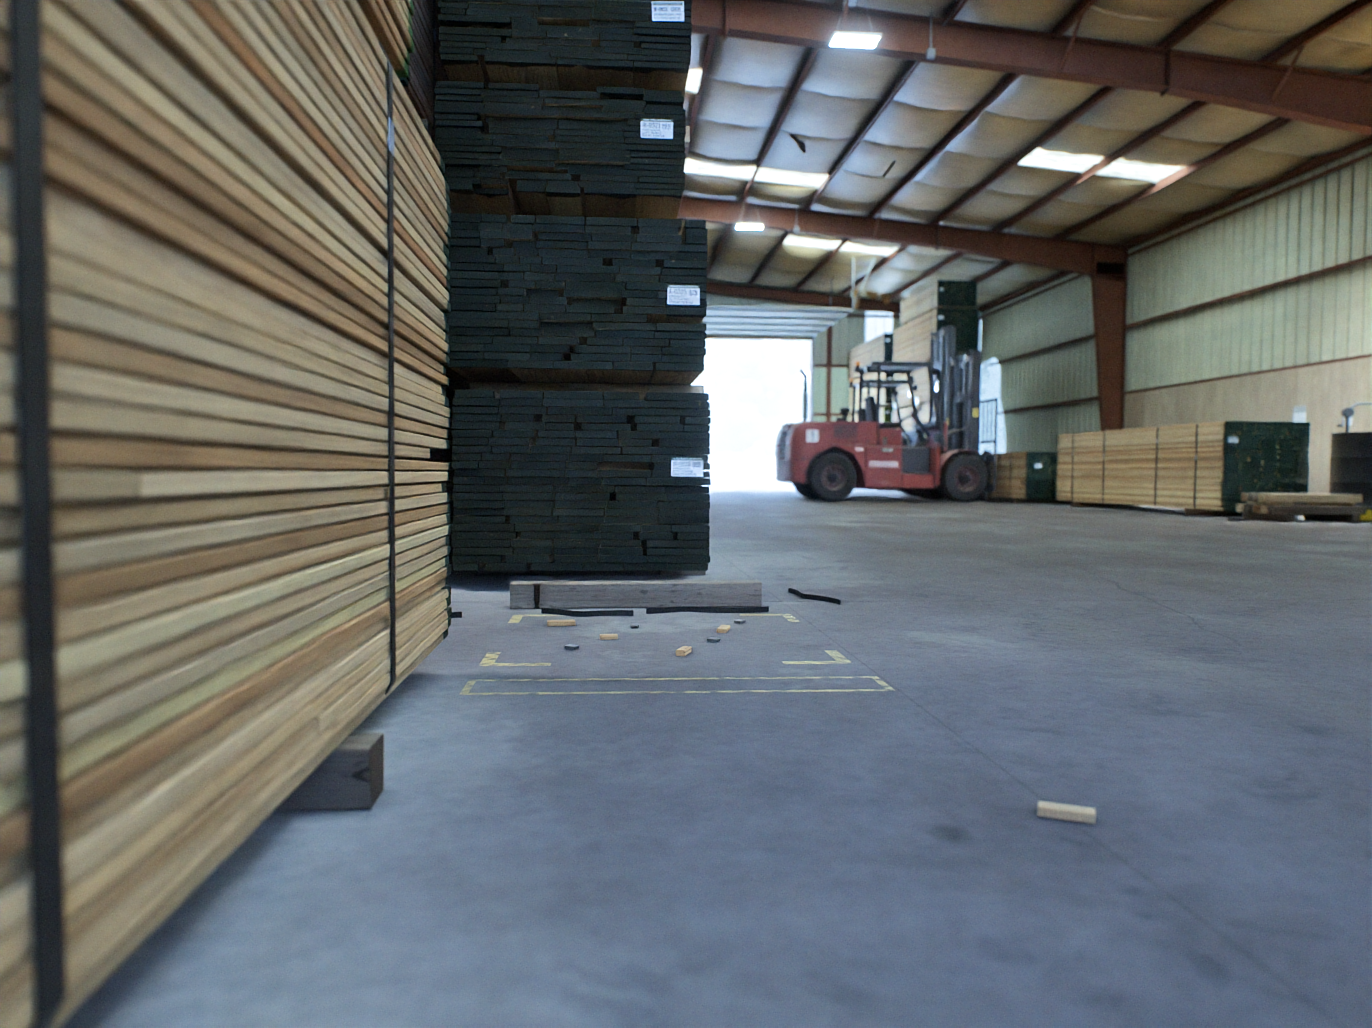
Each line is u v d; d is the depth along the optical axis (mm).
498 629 2879
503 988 880
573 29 3703
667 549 3799
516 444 3746
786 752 1634
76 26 666
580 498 3783
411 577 1827
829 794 1421
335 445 1307
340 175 1322
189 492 850
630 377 4101
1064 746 1682
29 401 607
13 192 592
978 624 3050
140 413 763
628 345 3773
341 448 1336
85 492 680
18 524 615
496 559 3748
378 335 1566
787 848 1215
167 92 804
